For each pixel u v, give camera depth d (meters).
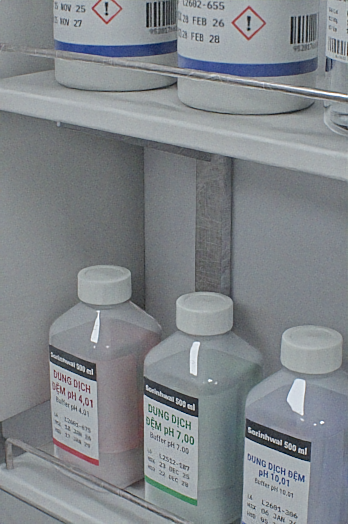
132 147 0.983
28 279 0.924
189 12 0.691
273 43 0.678
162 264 1.016
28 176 0.899
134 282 1.025
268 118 0.686
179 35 0.710
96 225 0.971
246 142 0.646
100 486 0.823
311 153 0.617
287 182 0.899
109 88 0.763
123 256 1.006
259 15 0.671
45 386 0.967
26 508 1.161
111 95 0.755
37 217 0.917
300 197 0.894
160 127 0.688
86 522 0.838
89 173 0.950
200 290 0.973
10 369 0.931
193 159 0.960
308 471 0.723
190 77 0.669
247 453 0.754
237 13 0.672
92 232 0.969
